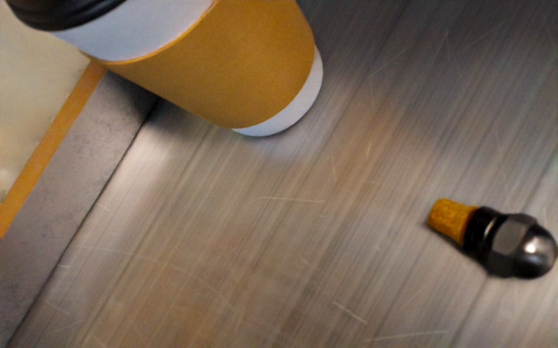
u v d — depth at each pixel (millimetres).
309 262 203
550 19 194
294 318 198
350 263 196
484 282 174
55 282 254
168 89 184
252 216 220
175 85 181
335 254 199
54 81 256
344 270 196
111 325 232
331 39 232
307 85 214
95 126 246
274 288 205
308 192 213
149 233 240
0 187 259
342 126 216
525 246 157
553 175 176
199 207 233
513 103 190
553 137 180
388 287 187
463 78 201
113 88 245
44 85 255
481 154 189
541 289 167
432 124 200
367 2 231
